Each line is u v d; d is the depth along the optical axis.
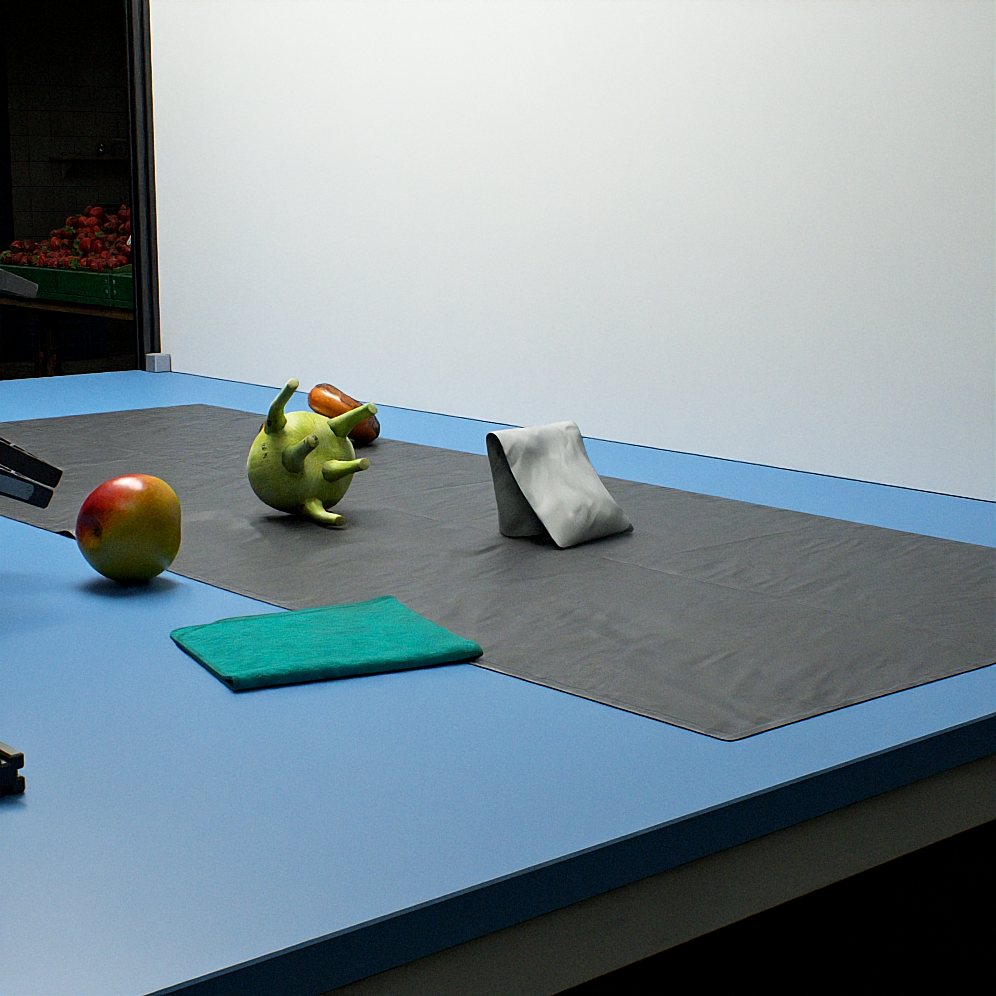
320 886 0.768
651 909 0.860
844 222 1.755
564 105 2.031
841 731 0.981
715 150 1.869
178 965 0.692
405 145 2.256
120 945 0.709
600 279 2.020
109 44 11.295
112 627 1.205
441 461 1.892
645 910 0.857
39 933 0.721
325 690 1.059
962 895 2.073
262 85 2.477
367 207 2.330
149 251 2.736
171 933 0.721
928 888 2.096
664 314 1.952
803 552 1.440
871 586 1.322
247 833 0.830
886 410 1.743
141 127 2.692
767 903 0.918
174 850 0.809
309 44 2.384
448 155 2.195
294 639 1.144
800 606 1.261
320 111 2.383
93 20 11.204
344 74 2.334
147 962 0.694
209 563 1.398
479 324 2.188
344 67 2.332
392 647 1.125
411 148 2.247
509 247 2.130
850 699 1.038
